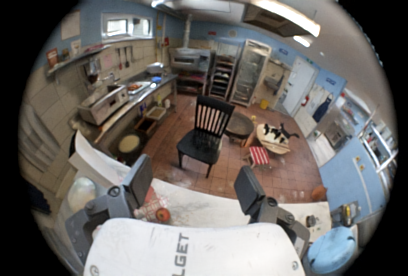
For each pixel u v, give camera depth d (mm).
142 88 1169
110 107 726
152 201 403
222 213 419
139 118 1732
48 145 283
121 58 945
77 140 185
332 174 1334
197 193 469
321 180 1581
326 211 393
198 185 1344
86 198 256
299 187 1452
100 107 611
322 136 3050
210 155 1153
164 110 1843
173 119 2135
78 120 647
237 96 2856
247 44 1685
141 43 1125
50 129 304
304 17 264
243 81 2821
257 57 2276
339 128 2278
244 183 91
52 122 318
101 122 665
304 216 380
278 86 2678
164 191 448
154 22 1051
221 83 2965
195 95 2989
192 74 2835
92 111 540
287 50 1851
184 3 778
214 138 1324
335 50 471
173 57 2065
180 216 386
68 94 437
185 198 445
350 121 1952
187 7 938
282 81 2578
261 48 1663
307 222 360
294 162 1842
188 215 395
